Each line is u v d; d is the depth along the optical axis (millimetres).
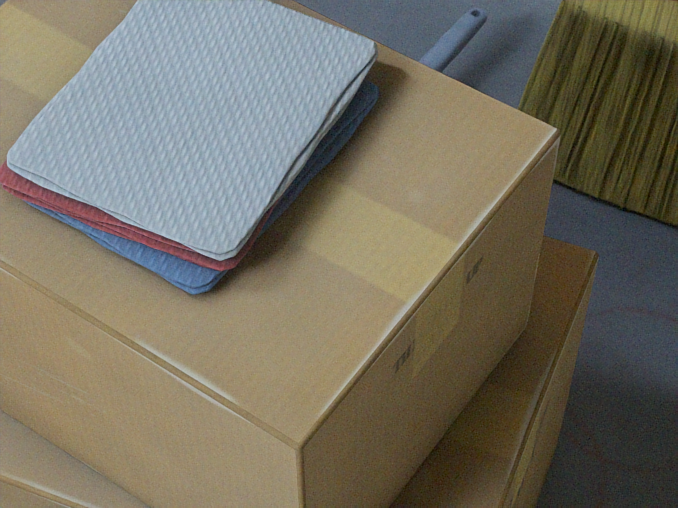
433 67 1456
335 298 766
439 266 777
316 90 820
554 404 1068
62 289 770
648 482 1234
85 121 807
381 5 1587
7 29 887
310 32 848
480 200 804
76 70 868
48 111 812
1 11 896
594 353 1312
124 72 830
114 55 838
